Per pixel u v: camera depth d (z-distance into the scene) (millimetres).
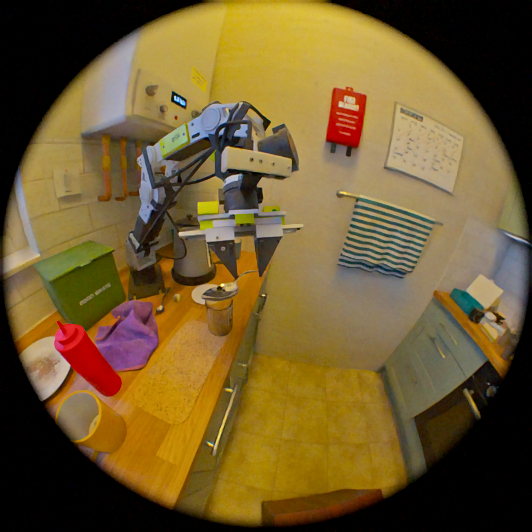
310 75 491
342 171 655
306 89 525
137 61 192
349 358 1152
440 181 548
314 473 537
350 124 530
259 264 261
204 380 286
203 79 427
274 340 1188
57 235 300
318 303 974
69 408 112
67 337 139
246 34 420
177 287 544
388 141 552
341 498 262
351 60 418
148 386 244
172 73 300
